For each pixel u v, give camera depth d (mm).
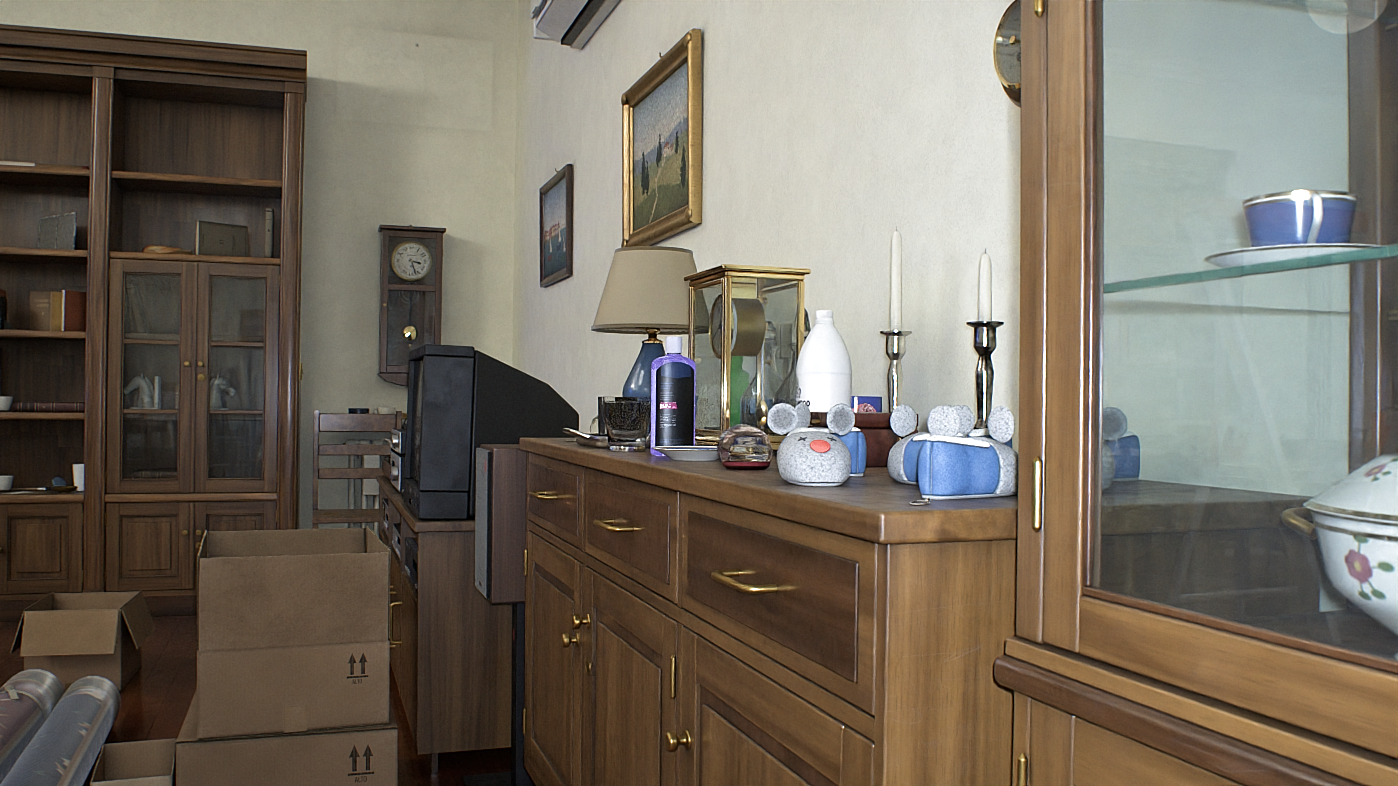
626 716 1748
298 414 5280
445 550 2940
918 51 1934
